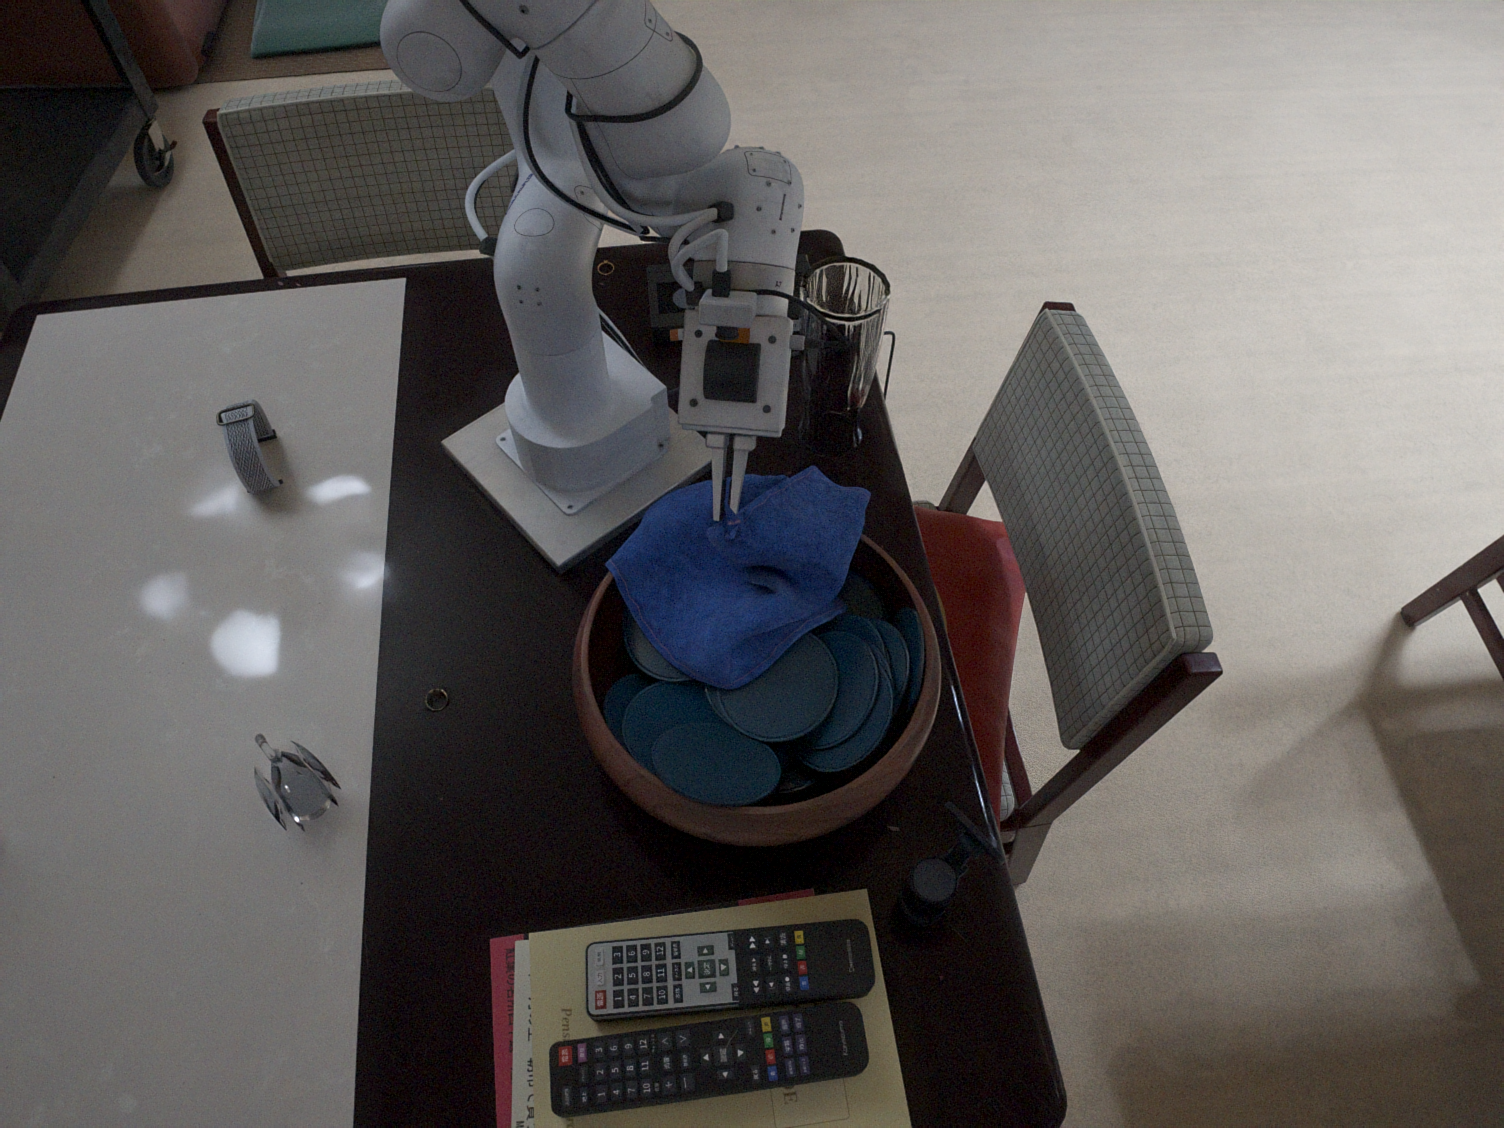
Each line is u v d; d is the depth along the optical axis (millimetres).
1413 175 2278
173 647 945
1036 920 1389
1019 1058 768
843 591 916
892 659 833
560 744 901
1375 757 1520
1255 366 1947
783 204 758
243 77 2416
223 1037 766
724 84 2414
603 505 1020
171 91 2392
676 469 1045
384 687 928
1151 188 2229
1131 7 2633
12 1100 738
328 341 1156
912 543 1020
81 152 1957
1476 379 1940
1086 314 2014
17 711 908
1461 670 1600
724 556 856
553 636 958
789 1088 740
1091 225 2158
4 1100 737
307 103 1280
